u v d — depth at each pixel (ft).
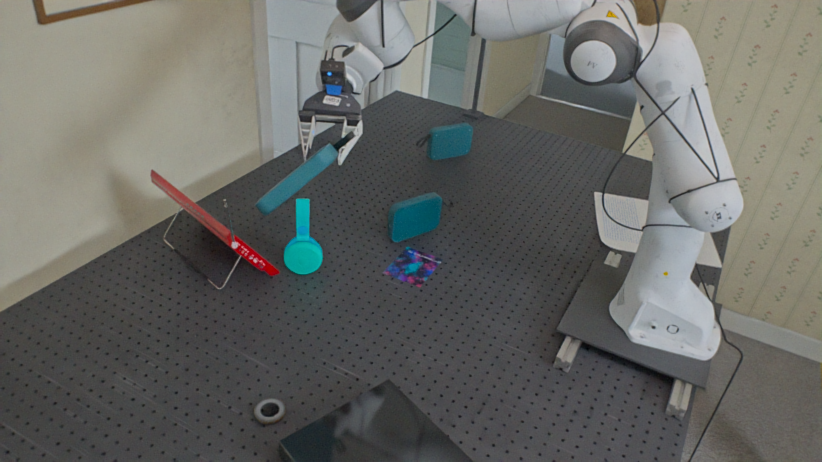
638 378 4.037
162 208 5.667
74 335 3.949
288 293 4.459
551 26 3.370
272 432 3.460
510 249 5.155
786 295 8.045
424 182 5.989
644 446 3.587
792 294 8.003
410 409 3.491
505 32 3.432
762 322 8.336
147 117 5.182
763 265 8.006
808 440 7.103
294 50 9.157
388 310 4.401
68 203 4.770
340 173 6.003
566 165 6.546
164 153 5.476
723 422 7.224
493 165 6.408
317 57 9.093
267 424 3.502
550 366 4.063
